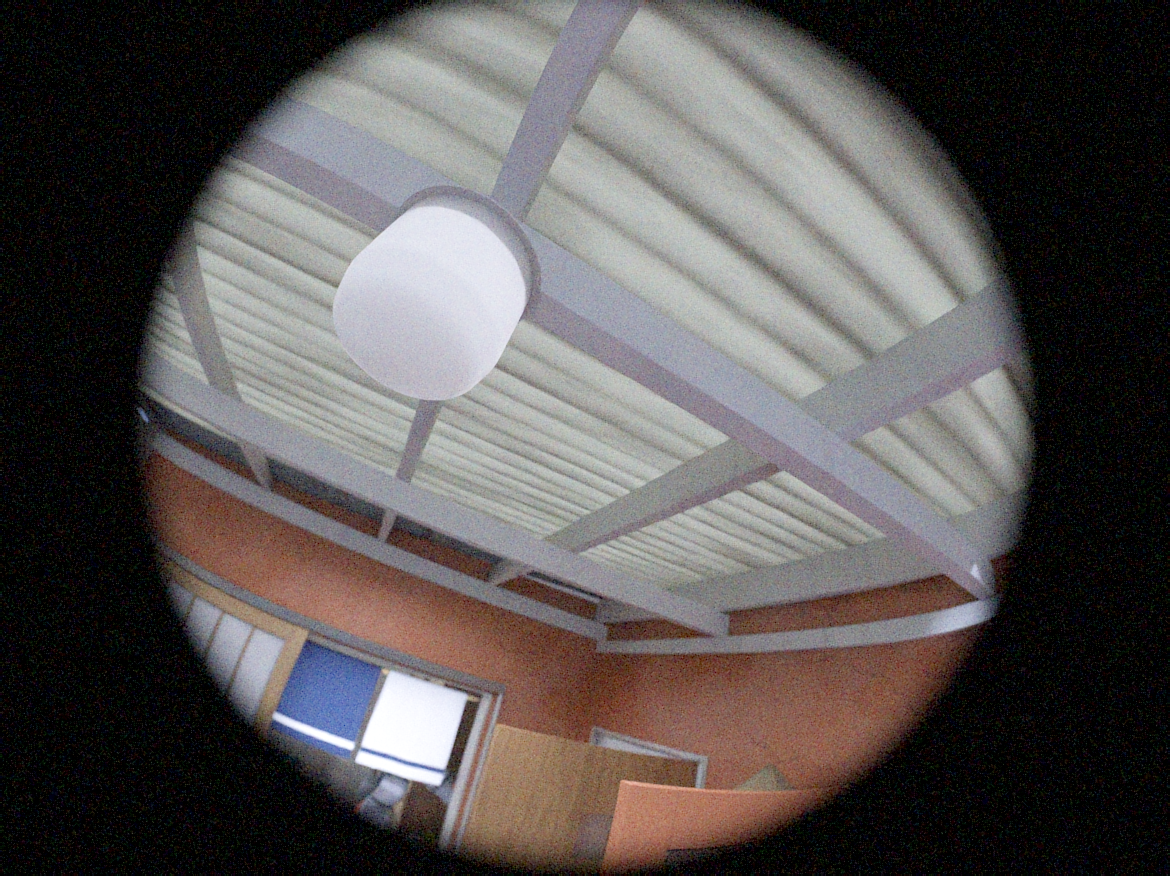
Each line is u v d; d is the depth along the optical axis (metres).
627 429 0.885
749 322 0.599
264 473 1.576
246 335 0.889
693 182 0.463
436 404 0.795
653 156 0.446
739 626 1.468
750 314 0.587
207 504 1.572
